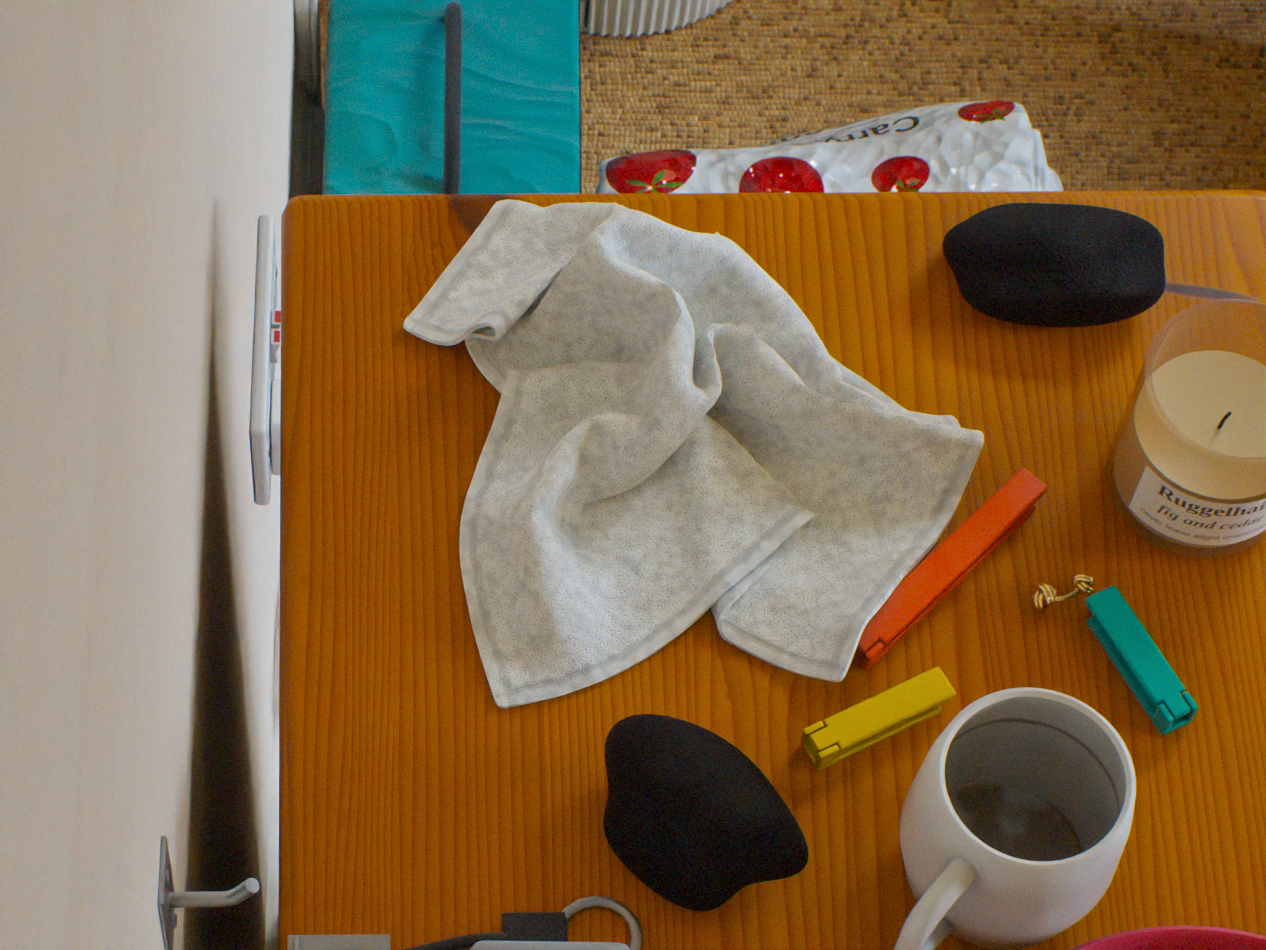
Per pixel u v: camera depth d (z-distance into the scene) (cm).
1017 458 141.5
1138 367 143.5
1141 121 264.3
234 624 170.8
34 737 80.3
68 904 89.0
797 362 140.7
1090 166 262.3
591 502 139.9
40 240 79.8
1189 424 136.8
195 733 140.9
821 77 265.6
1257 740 135.9
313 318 144.0
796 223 146.4
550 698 136.2
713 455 139.5
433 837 133.5
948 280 145.3
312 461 140.9
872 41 267.2
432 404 142.2
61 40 83.7
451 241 145.8
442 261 145.3
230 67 158.8
